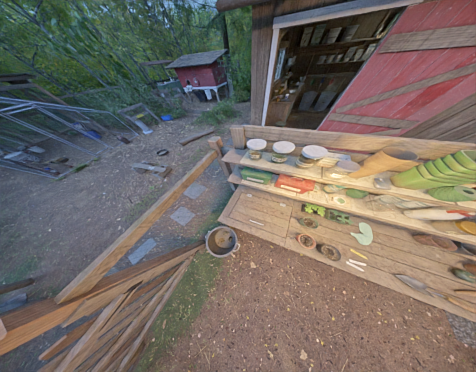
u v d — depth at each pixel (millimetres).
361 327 971
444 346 881
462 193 305
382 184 381
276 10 1071
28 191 2530
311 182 562
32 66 4781
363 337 937
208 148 2969
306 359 897
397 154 324
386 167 320
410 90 1157
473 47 860
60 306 354
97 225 1829
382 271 651
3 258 1621
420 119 1299
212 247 1321
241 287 1202
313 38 2589
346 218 839
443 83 1043
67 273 1428
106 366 685
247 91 4958
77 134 4567
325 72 3183
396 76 1136
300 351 922
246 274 1267
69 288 380
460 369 817
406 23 905
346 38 2429
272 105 2792
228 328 1031
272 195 1045
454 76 983
